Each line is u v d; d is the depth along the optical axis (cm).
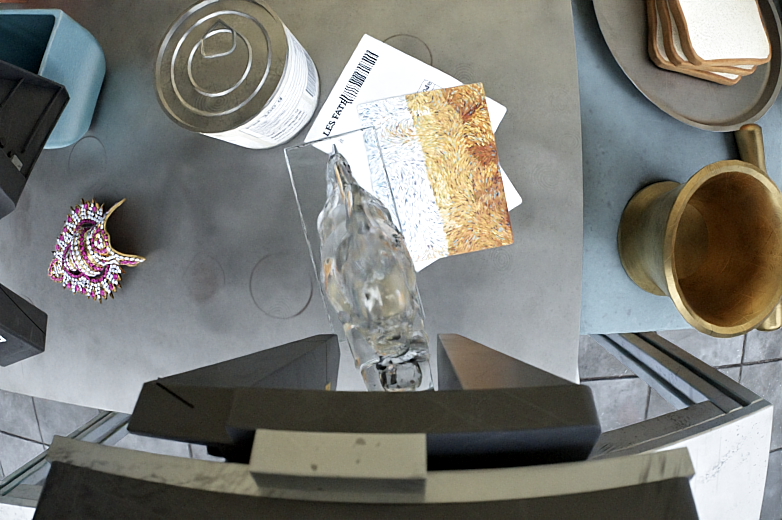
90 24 31.3
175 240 32.5
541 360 31.9
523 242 31.3
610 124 35.9
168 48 23.4
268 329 32.7
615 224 36.6
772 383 112.2
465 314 31.9
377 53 30.3
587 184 36.5
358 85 30.6
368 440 6.3
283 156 31.5
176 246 32.5
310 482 6.0
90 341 33.8
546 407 6.5
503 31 29.9
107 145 32.1
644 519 5.5
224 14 23.1
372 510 5.9
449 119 30.5
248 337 32.9
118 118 31.9
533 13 29.7
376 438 6.3
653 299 37.0
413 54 30.4
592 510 5.7
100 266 31.7
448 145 30.6
